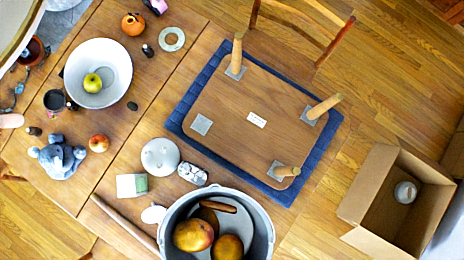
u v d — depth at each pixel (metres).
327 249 2.196
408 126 2.282
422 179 2.156
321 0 2.373
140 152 1.504
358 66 2.324
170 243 1.286
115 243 1.462
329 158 1.505
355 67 2.323
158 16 1.571
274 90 1.478
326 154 1.506
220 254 1.312
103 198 1.482
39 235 2.194
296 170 1.045
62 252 2.184
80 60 1.498
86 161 1.500
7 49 0.446
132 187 1.281
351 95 2.302
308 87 1.537
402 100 2.301
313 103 1.473
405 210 2.216
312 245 2.199
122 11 1.573
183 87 1.534
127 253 1.458
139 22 1.498
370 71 2.321
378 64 2.326
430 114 2.292
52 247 2.186
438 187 2.021
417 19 2.366
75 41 1.558
